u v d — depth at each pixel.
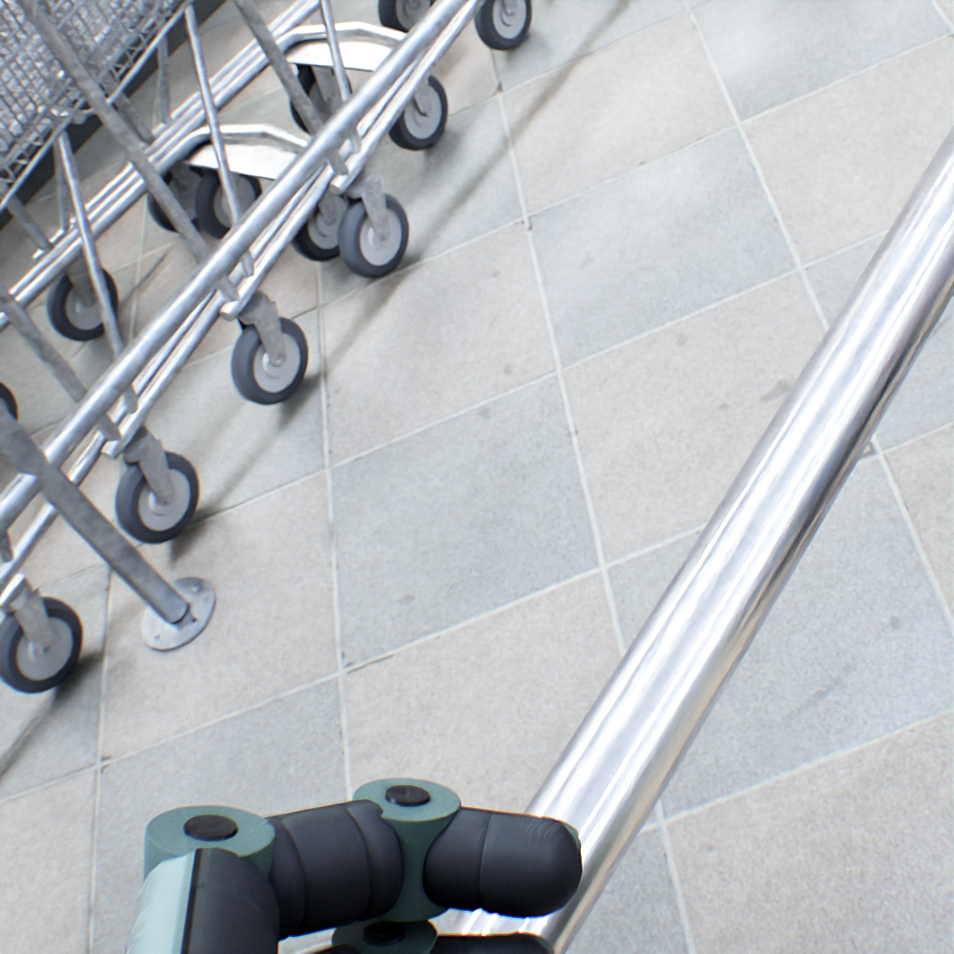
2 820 1.794
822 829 1.431
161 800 1.734
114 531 1.828
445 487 1.934
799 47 2.321
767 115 2.232
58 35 1.777
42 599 1.889
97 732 1.845
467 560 1.834
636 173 2.246
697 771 1.524
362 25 2.478
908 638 1.546
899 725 1.481
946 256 0.557
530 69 2.544
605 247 2.152
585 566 1.764
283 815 0.163
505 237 2.250
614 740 0.455
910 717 1.482
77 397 1.888
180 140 2.446
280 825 0.161
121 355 1.823
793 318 1.925
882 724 1.488
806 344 1.886
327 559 1.918
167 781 1.751
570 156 2.333
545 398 1.983
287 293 2.348
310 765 1.697
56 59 1.872
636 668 0.470
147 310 2.456
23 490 1.721
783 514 0.498
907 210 0.572
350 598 1.857
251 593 1.922
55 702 1.906
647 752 0.455
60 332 2.392
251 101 2.816
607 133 2.341
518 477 1.901
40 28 1.758
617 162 2.281
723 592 0.482
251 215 1.937
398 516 1.927
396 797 0.172
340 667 1.787
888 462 1.714
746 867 1.431
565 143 2.362
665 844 1.480
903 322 0.540
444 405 2.042
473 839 0.169
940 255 0.556
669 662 0.469
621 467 1.852
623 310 2.048
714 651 0.473
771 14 2.408
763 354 1.900
